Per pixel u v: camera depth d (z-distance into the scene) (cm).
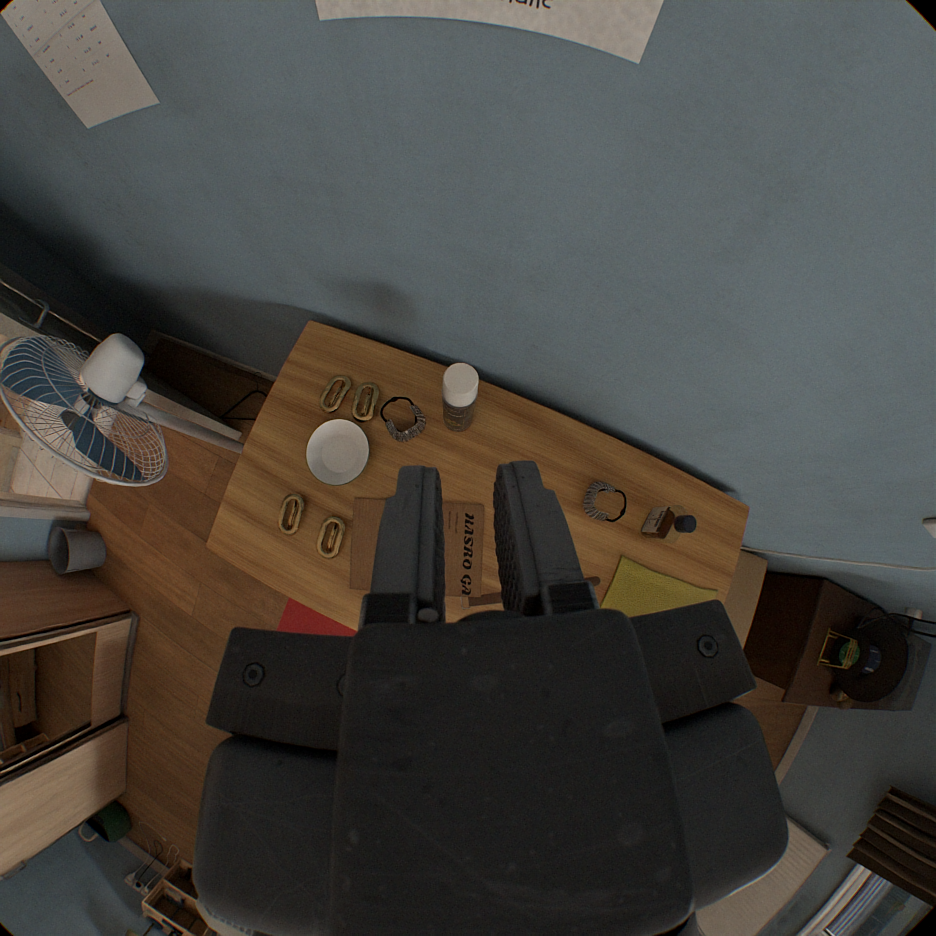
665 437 54.1
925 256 7.5
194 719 120.7
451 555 54.7
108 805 93.1
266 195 31.3
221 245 45.1
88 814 68.4
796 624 84.5
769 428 36.2
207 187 30.7
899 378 16.3
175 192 31.9
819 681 72.7
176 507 136.5
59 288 78.3
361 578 53.7
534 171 20.9
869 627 64.1
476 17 10.0
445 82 15.2
